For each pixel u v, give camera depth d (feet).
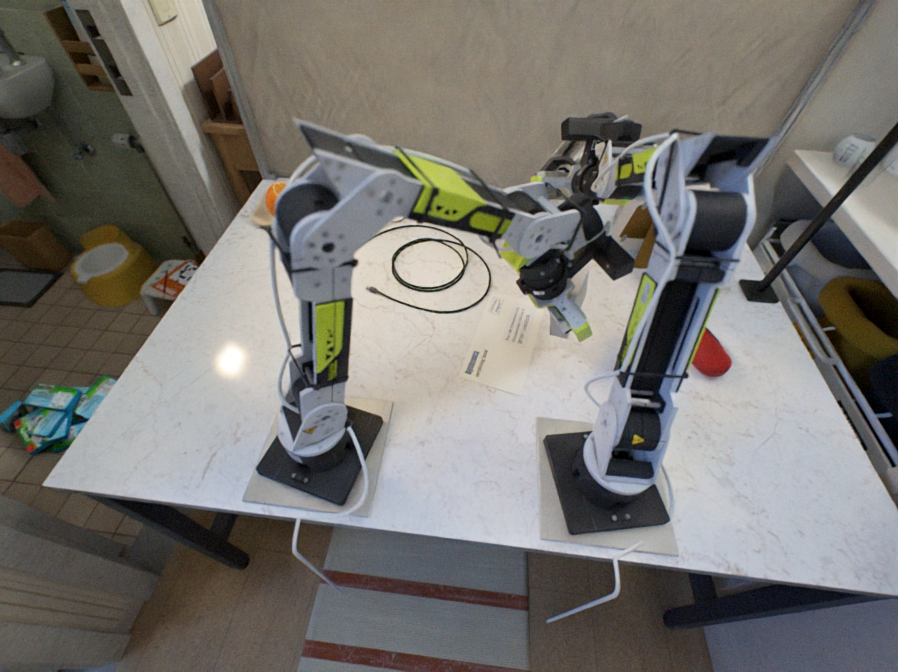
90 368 5.190
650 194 1.204
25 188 5.574
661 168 1.418
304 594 3.713
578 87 2.925
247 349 2.514
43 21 4.051
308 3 2.725
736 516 1.953
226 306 2.734
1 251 6.550
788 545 1.877
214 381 2.365
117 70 3.169
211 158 3.930
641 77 2.840
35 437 4.423
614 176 1.918
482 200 1.293
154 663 3.387
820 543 1.886
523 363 2.483
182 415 2.226
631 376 1.574
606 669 3.423
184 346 2.518
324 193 1.152
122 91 3.230
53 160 5.295
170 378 2.372
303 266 1.148
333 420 1.762
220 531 3.370
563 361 2.506
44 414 4.455
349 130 3.362
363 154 1.115
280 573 3.813
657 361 1.649
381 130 3.331
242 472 2.037
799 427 2.257
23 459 4.439
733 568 1.814
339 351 1.456
